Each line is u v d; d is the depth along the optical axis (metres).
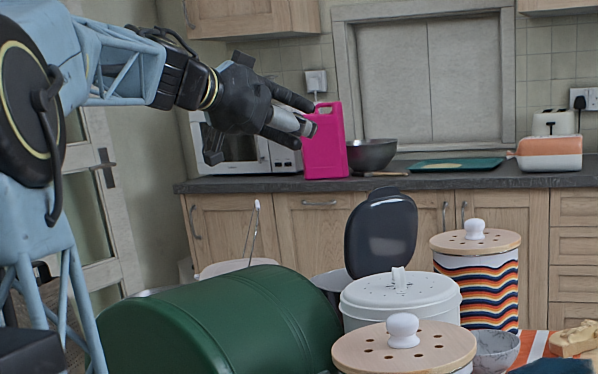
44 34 0.550
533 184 2.476
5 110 0.458
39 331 0.393
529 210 2.555
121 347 0.923
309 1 2.921
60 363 0.394
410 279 1.061
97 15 2.848
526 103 2.945
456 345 0.839
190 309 0.892
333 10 2.994
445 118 3.159
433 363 0.792
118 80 0.734
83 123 2.575
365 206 1.186
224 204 2.866
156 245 3.290
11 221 0.479
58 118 0.530
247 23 2.806
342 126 2.676
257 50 3.151
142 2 3.107
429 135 3.207
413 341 0.842
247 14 2.799
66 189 2.737
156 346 0.887
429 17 2.993
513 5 2.808
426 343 0.851
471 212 2.613
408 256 1.298
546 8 2.509
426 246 2.720
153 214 3.257
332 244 2.821
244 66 0.998
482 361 1.228
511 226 2.602
